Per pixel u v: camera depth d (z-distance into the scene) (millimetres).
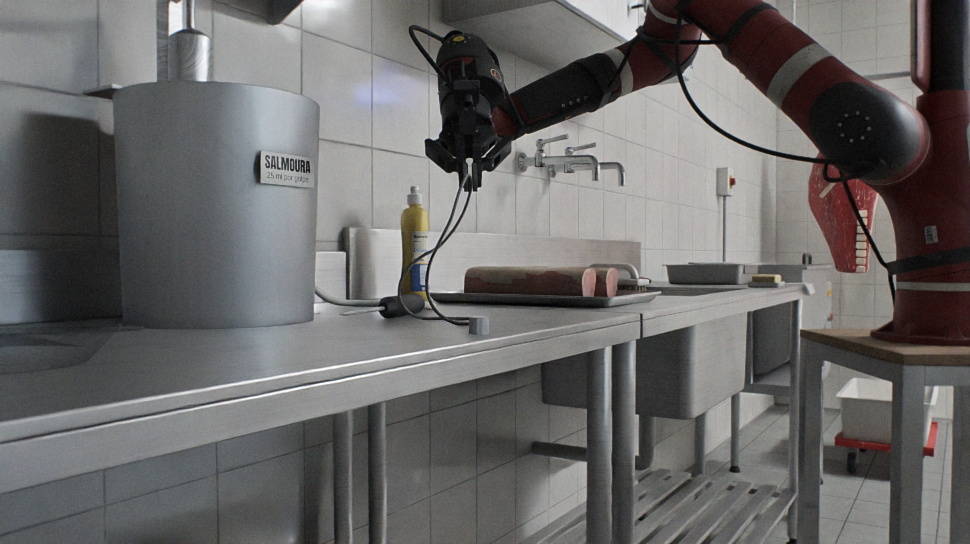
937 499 3032
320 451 1479
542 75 2227
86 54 1072
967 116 1153
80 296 1053
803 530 1373
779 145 4947
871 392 3839
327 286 1464
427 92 1756
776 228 4970
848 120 1060
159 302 920
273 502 1378
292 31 1403
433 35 1217
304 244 1006
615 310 1242
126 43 1124
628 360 1235
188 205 909
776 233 4971
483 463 1980
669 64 1356
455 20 1788
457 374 756
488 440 2000
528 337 877
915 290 1172
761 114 4593
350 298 1520
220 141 911
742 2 1166
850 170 1099
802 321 2770
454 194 1854
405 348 723
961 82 1152
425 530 1770
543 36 1911
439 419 1812
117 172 961
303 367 597
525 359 872
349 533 1454
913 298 1174
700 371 1752
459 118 1066
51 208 1035
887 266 1240
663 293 2264
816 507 1370
